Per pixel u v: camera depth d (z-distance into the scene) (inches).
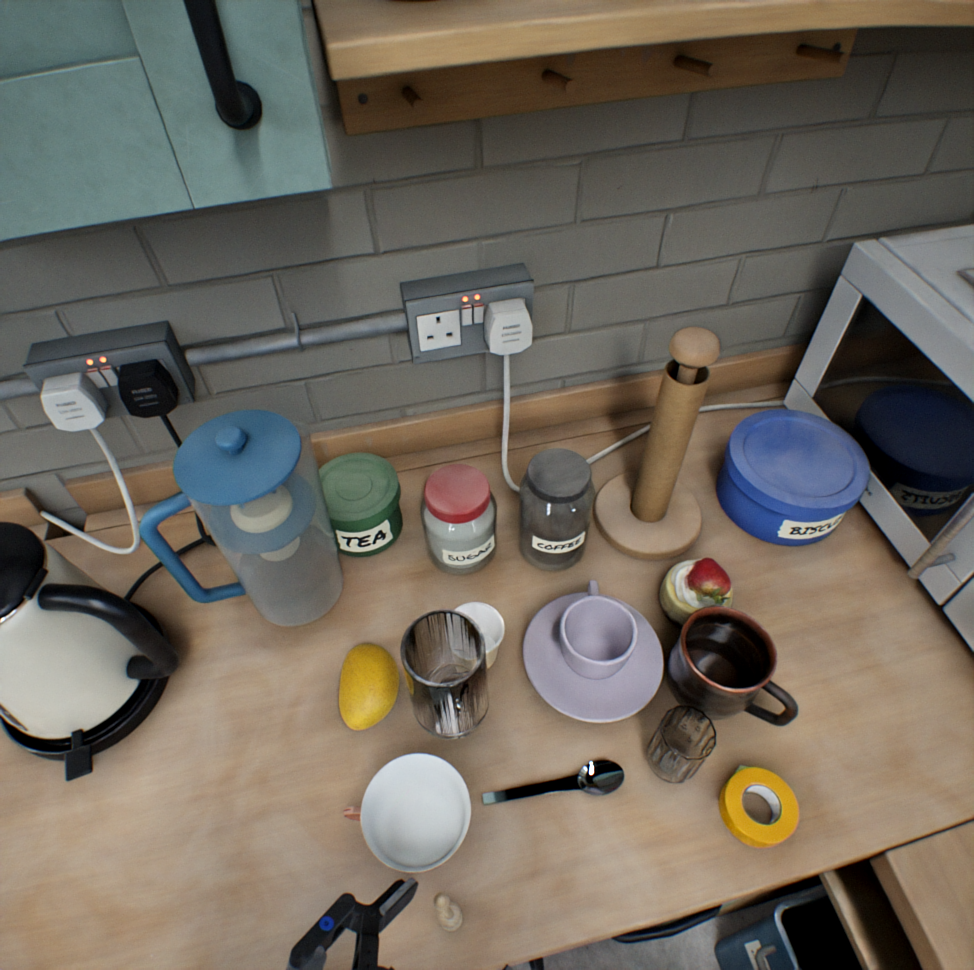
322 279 28.05
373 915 17.65
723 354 37.13
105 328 27.45
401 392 33.84
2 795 25.44
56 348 26.82
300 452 23.90
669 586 28.88
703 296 33.57
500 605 30.20
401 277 28.83
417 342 29.54
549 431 37.17
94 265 25.35
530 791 24.88
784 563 31.10
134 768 26.04
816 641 28.52
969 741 25.50
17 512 33.09
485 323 29.17
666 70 23.94
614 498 33.11
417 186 25.95
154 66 10.92
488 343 29.38
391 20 15.29
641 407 37.89
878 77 26.63
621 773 24.90
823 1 15.84
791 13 15.91
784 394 38.43
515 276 28.93
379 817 23.81
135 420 31.36
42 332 26.91
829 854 23.25
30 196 11.97
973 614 26.89
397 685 26.74
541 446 36.45
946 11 16.51
